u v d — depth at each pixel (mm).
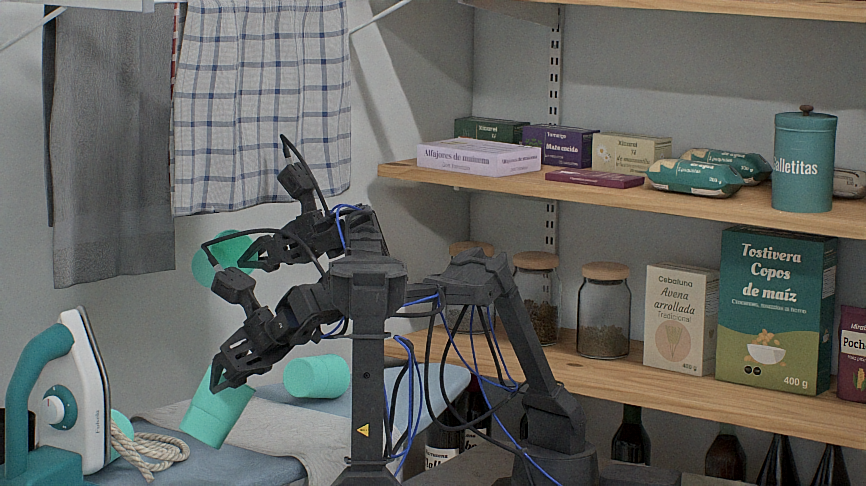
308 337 2702
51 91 2883
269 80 2920
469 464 3253
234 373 2673
